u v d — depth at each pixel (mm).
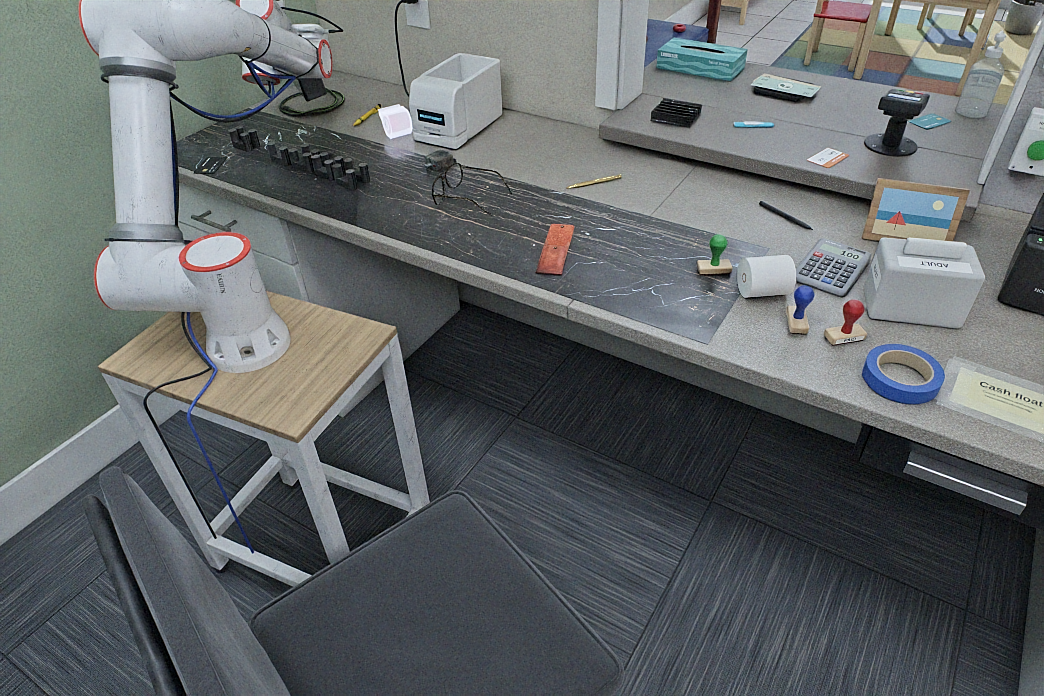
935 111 1752
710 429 2069
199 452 2067
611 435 2065
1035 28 4471
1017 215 1477
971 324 1242
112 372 1318
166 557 777
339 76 2223
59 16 1582
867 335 1229
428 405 2180
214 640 721
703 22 4781
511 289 1373
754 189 1616
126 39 1165
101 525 819
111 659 1612
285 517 1887
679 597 1680
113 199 1821
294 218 1620
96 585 1754
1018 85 1349
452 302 2471
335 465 2014
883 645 1578
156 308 1247
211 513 1904
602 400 2171
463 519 1306
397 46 1963
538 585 1202
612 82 1772
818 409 2011
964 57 4147
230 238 1247
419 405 2181
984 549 1748
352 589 1203
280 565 1624
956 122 1702
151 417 1289
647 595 1686
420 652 1126
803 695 1504
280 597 1213
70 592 1742
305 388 1266
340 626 1155
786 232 1479
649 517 1850
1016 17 4345
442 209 1592
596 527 1832
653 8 4217
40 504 1908
